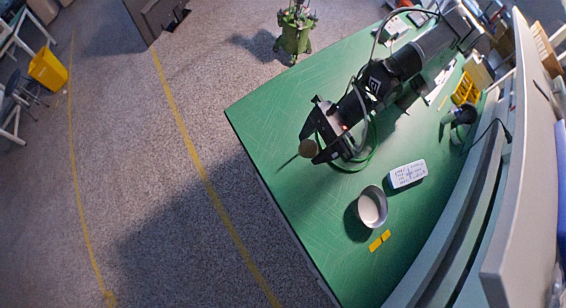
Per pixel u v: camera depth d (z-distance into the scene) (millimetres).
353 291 443
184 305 1019
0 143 1095
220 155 1331
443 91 687
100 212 1120
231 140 1369
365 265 465
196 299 1041
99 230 1080
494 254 76
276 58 1616
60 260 938
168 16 1545
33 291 767
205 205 1225
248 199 1259
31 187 1053
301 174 528
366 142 571
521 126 113
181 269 1088
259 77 1543
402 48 289
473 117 553
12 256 785
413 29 799
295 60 1532
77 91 1412
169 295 1026
